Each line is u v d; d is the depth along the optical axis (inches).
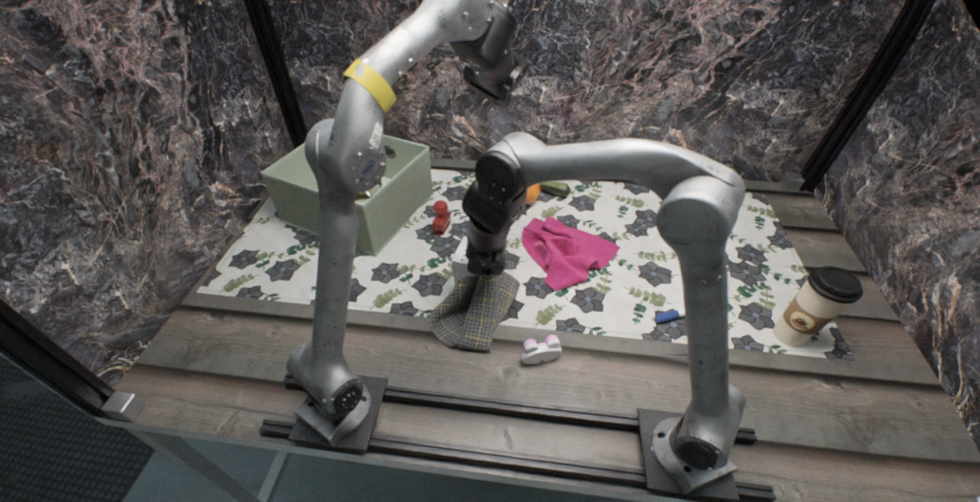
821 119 43.02
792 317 31.88
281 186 39.85
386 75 17.94
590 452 27.87
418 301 36.72
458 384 31.33
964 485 26.01
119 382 31.51
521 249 41.11
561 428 29.00
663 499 26.29
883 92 38.83
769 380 31.36
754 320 35.11
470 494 58.91
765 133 44.82
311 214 40.71
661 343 33.68
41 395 69.11
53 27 24.70
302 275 38.90
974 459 27.10
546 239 40.78
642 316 35.47
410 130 50.17
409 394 29.92
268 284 38.16
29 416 66.58
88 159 27.72
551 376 31.74
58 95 25.48
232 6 39.40
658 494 26.07
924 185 33.92
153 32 31.52
